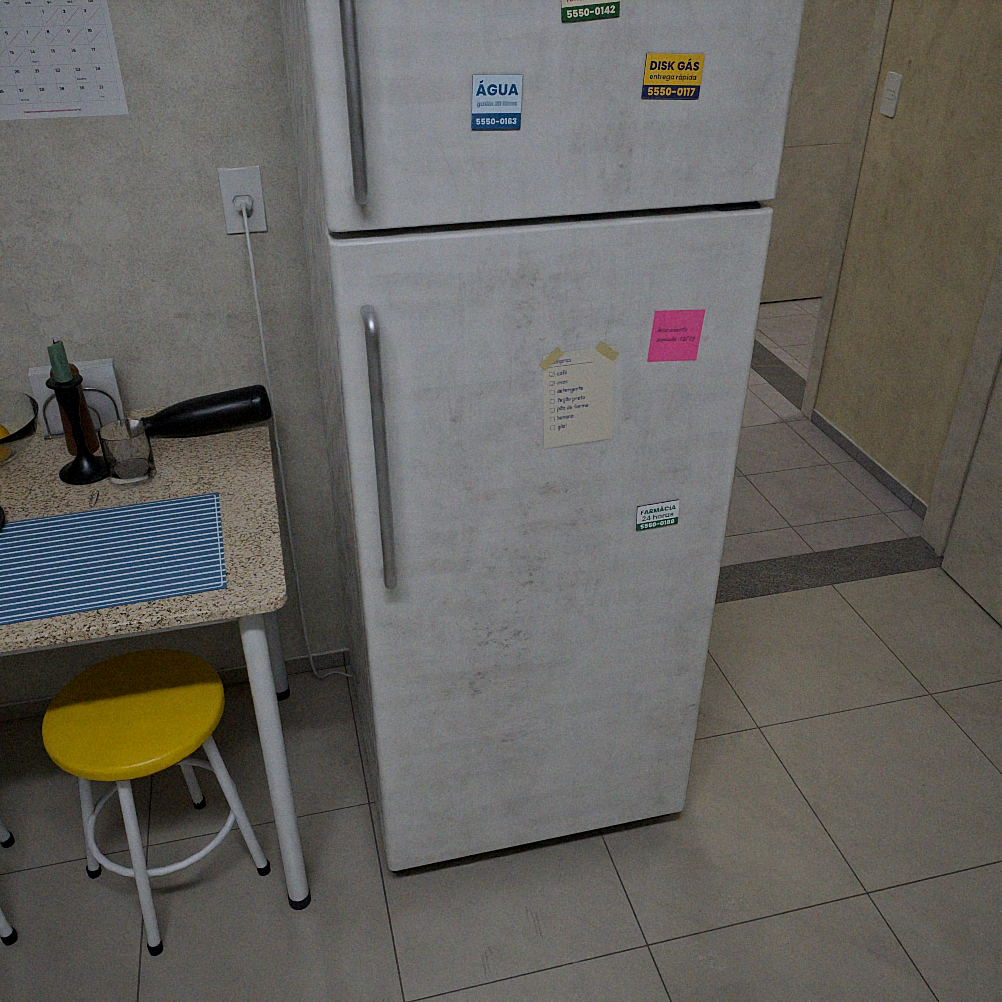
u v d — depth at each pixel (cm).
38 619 137.3
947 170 267.4
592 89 116.1
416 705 161.4
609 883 188.4
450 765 170.8
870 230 304.4
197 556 150.0
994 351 247.9
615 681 169.9
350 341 125.3
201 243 181.1
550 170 120.0
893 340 300.4
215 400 180.3
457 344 129.2
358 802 205.3
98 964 174.5
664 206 126.2
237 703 230.5
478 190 119.1
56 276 177.9
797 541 287.2
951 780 209.9
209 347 191.8
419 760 168.3
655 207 125.9
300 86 132.1
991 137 250.1
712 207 131.3
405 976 172.4
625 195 124.0
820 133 415.0
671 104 119.4
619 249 127.7
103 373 180.3
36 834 198.6
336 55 107.5
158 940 175.1
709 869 191.0
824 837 197.4
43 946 177.5
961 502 262.7
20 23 156.0
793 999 168.6
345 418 132.1
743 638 250.0
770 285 447.6
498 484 142.4
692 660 171.8
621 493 148.7
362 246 119.3
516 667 162.4
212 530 156.1
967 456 262.9
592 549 153.1
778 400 366.6
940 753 216.5
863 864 191.9
